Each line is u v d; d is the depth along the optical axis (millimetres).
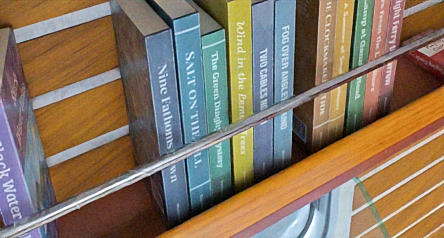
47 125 460
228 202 437
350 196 793
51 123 461
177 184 433
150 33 365
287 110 433
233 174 470
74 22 439
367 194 811
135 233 458
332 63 480
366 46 496
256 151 472
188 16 371
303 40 479
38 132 447
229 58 410
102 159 507
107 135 504
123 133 513
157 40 366
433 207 960
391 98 560
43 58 433
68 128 473
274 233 760
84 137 486
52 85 447
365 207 831
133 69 421
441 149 886
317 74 474
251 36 416
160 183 435
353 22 479
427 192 931
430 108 545
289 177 461
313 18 454
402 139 540
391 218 889
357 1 466
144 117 428
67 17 434
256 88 440
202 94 408
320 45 460
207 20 413
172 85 389
